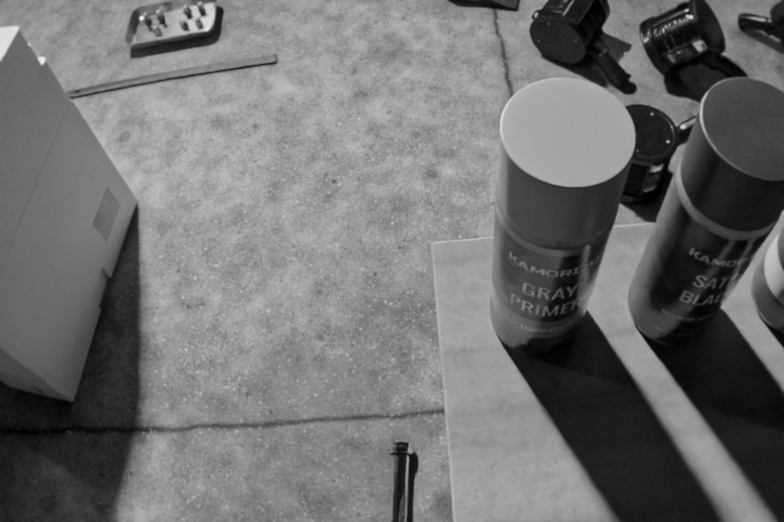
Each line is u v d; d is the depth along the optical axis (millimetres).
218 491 1264
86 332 1394
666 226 410
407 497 1214
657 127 1346
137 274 1480
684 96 1562
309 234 1483
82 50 1813
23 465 1309
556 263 387
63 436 1332
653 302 468
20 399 1375
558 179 327
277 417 1319
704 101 341
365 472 1260
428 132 1570
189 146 1617
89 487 1282
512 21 1701
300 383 1345
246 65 1701
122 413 1345
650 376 496
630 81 1591
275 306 1419
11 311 1137
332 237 1476
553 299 426
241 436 1308
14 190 1113
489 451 485
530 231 370
